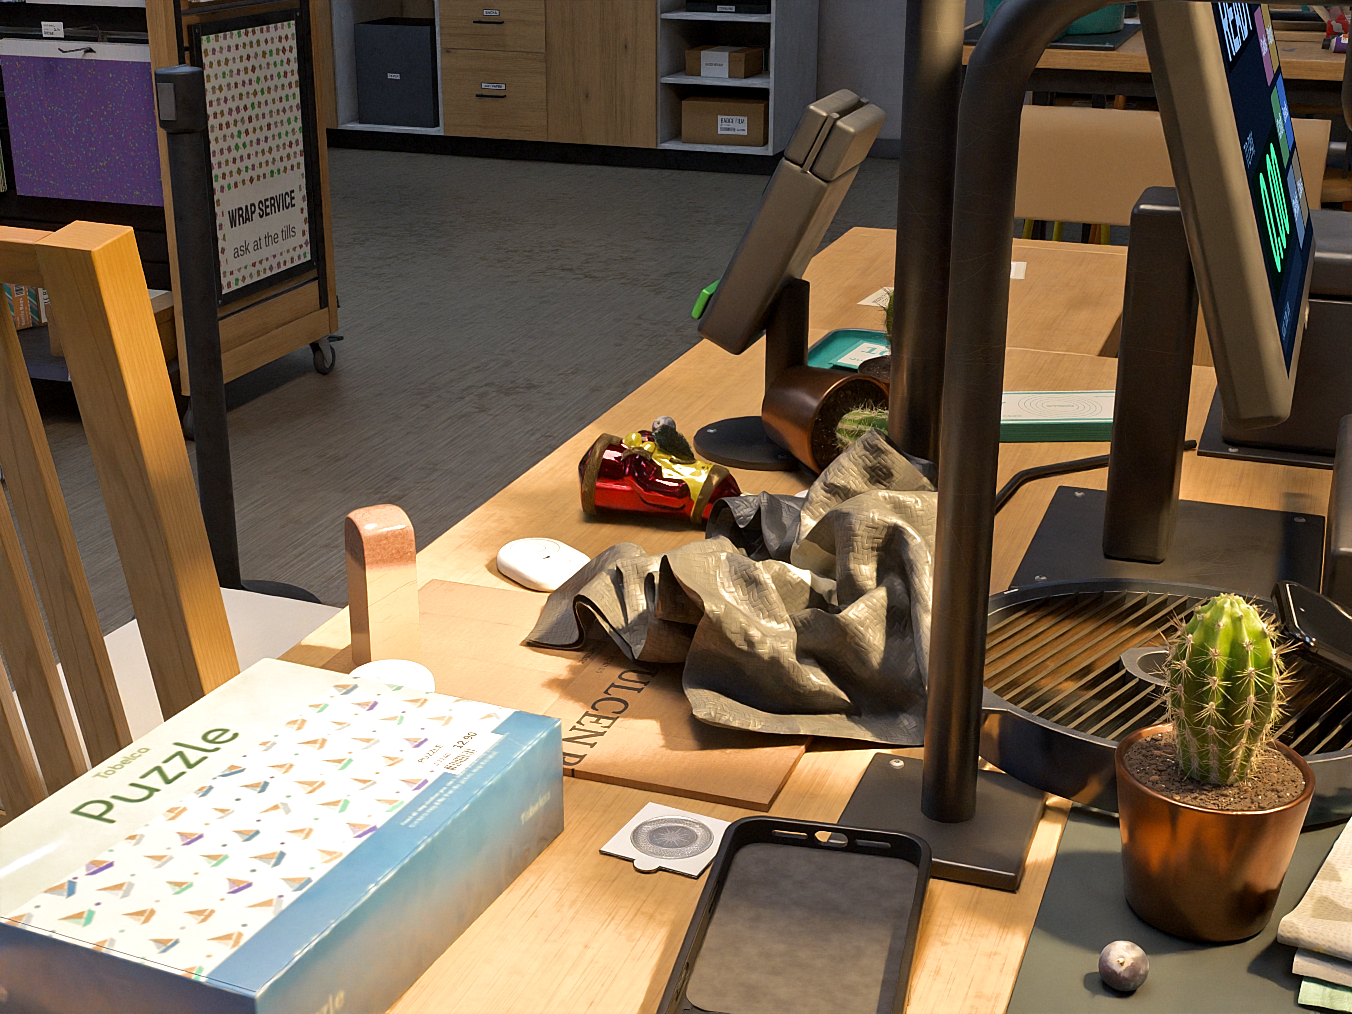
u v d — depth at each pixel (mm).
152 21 3812
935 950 656
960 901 686
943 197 879
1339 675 750
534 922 672
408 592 849
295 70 4287
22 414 1381
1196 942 656
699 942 647
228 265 4121
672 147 7399
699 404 1281
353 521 837
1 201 4441
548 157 7653
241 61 4074
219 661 1455
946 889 694
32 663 1532
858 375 1104
